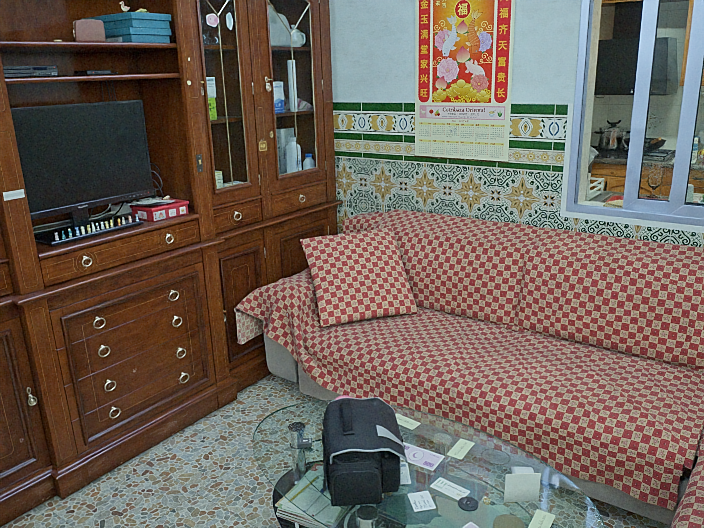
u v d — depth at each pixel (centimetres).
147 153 271.4
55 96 262.0
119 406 263.7
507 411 234.4
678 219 267.7
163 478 257.7
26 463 236.2
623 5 481.7
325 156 356.4
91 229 250.0
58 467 243.4
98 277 242.1
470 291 300.5
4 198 210.0
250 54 297.1
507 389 240.6
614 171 489.6
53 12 255.3
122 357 261.0
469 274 300.2
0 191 208.6
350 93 354.3
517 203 310.4
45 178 236.2
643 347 256.1
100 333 250.5
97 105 248.6
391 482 178.4
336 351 283.8
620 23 486.5
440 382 252.8
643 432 210.1
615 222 284.2
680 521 167.9
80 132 244.7
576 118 282.3
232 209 304.2
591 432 216.6
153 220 267.8
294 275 318.7
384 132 346.5
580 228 294.6
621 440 211.0
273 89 313.8
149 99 291.5
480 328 292.9
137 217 262.7
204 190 281.6
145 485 253.4
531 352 267.0
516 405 233.9
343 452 172.2
